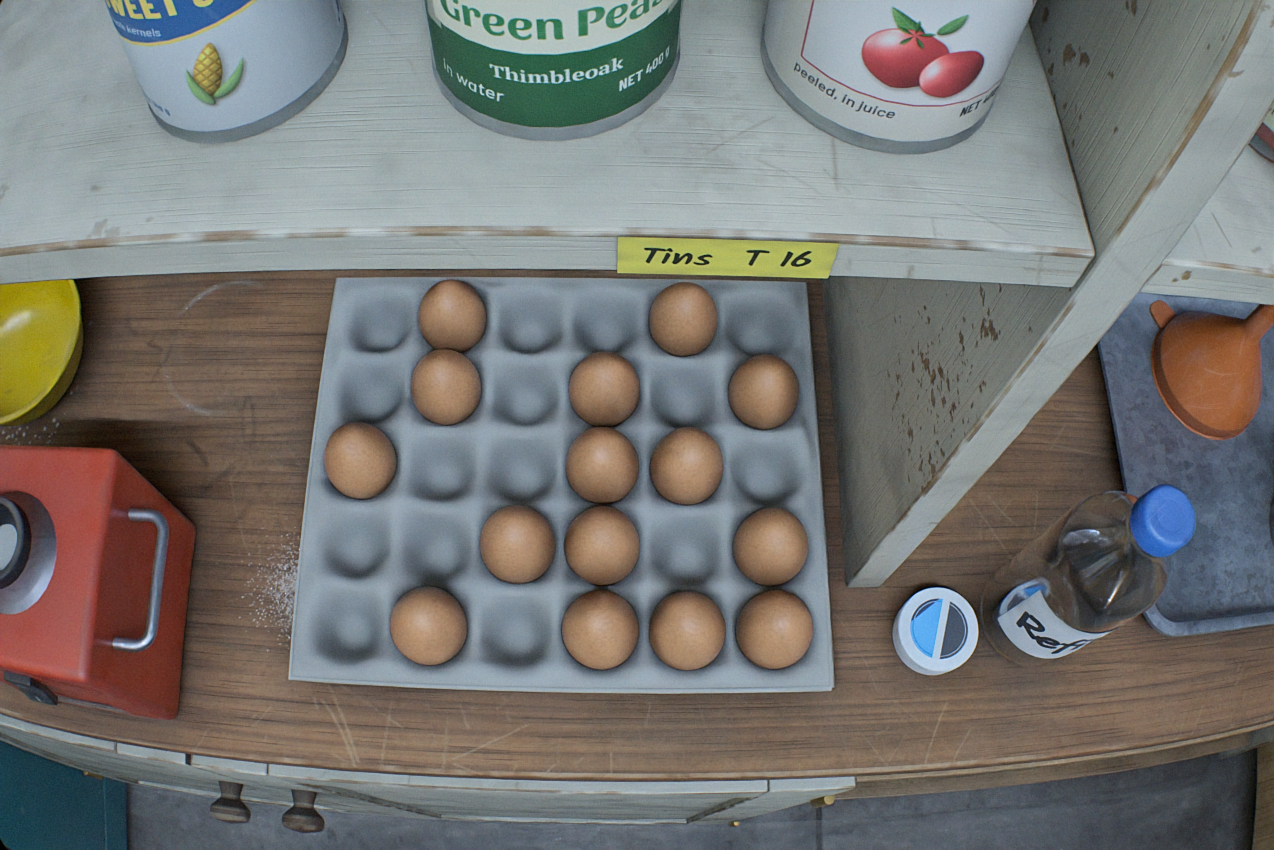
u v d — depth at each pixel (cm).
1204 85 20.8
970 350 39.2
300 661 54.5
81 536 45.4
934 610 58.2
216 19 23.4
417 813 105.5
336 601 56.8
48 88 28.9
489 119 27.9
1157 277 28.5
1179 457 64.5
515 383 63.5
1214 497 63.4
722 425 61.1
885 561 55.3
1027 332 33.3
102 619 45.0
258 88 26.4
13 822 87.8
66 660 42.8
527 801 80.0
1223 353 61.9
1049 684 58.4
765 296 65.4
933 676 58.4
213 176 27.3
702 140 28.4
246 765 57.3
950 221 27.7
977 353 38.4
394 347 64.3
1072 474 64.1
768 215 27.5
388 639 55.4
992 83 26.9
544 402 63.7
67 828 104.7
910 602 58.4
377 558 59.1
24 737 75.7
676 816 111.5
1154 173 23.9
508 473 61.7
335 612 57.1
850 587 60.5
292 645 54.8
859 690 57.9
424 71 29.1
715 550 59.3
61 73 29.1
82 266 27.3
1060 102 29.7
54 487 46.3
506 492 60.7
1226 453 64.8
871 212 27.7
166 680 52.7
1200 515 62.9
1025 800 136.6
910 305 47.6
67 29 30.1
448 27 25.2
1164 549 42.6
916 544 52.5
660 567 58.9
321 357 64.9
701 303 61.1
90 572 44.8
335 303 63.7
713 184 27.8
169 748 54.3
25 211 26.7
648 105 28.6
